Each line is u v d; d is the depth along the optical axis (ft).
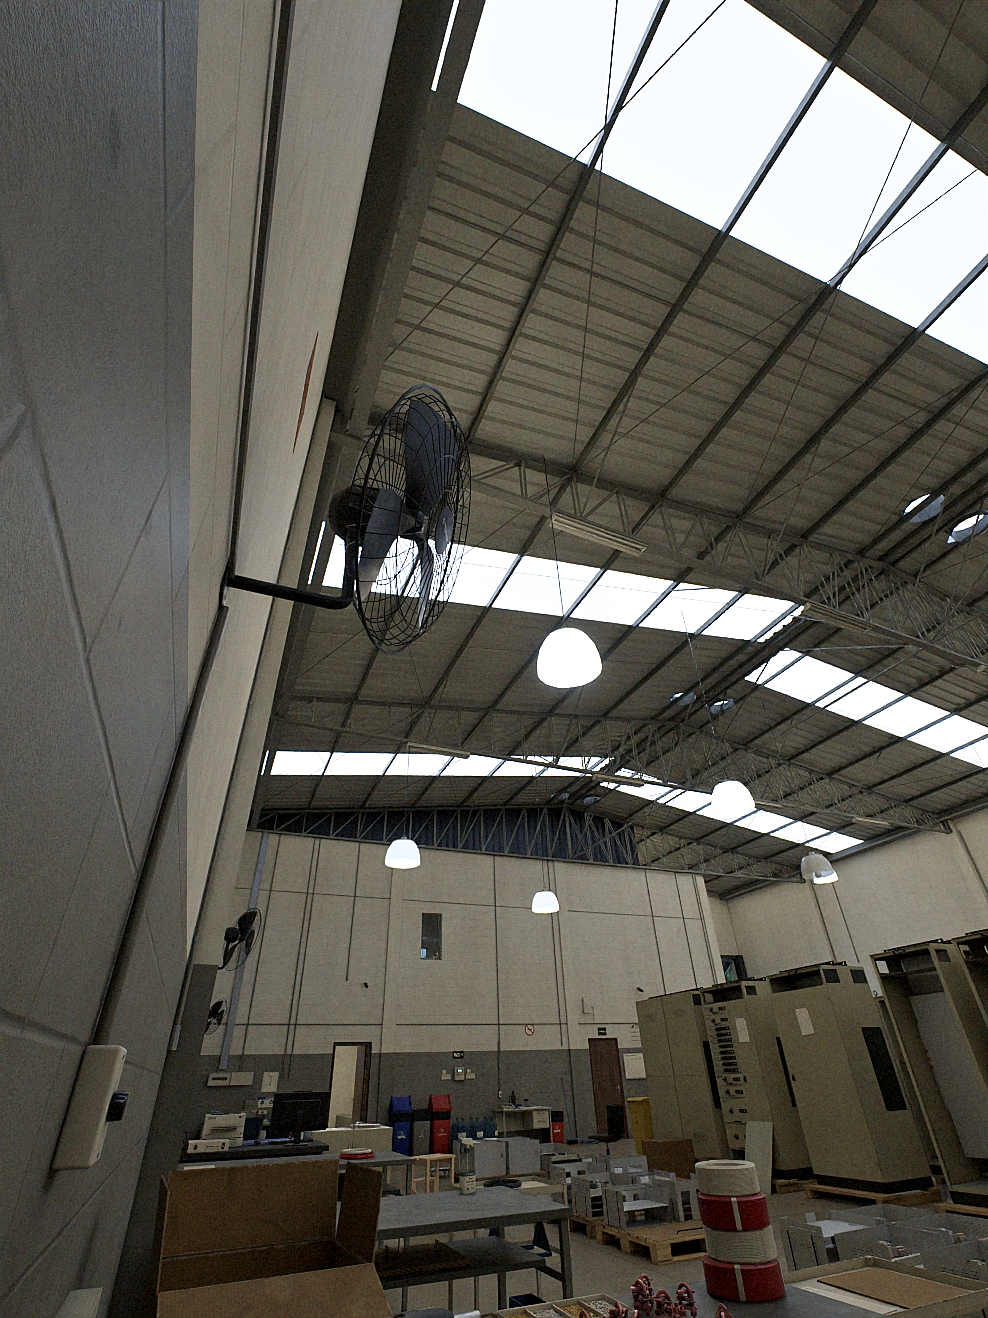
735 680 43.494
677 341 20.477
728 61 14.381
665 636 37.128
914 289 20.297
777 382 22.518
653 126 15.268
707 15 13.712
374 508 3.734
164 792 3.031
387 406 20.996
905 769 50.724
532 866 57.007
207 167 1.425
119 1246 7.146
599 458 24.304
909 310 20.846
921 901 56.669
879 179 17.199
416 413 4.349
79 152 0.814
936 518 30.719
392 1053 44.274
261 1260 4.413
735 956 74.390
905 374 23.257
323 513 23.448
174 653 2.461
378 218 15.442
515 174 15.699
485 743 46.372
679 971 56.953
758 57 14.498
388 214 15.376
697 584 32.939
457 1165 30.059
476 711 40.476
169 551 1.951
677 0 13.429
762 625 37.753
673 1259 16.442
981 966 21.137
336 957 46.449
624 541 23.168
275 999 43.436
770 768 49.819
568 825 60.501
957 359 22.865
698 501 27.330
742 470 26.135
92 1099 2.204
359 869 50.718
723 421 23.313
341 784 47.820
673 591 33.117
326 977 45.450
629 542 23.236
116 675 1.621
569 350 20.222
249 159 1.844
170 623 2.235
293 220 3.193
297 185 3.042
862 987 25.932
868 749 48.882
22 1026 1.421
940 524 31.632
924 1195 21.746
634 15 13.445
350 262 16.264
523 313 18.564
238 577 3.702
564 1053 49.031
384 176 14.714
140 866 2.750
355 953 47.116
